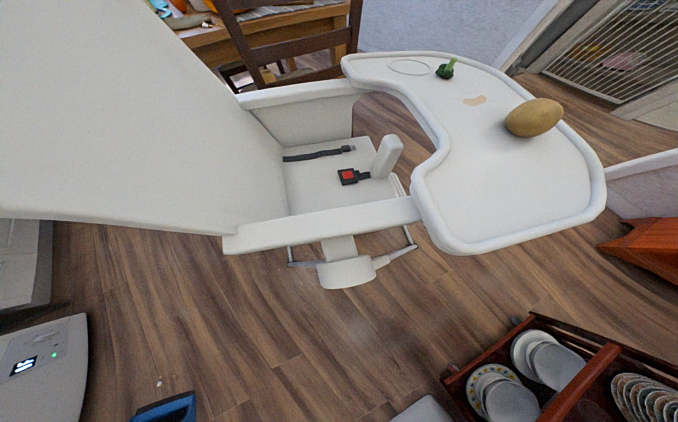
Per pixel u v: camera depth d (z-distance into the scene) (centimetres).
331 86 27.1
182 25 40.1
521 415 50.5
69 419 59.0
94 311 75.5
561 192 17.1
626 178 83.0
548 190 17.2
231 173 21.6
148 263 85.5
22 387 56.9
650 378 41.3
